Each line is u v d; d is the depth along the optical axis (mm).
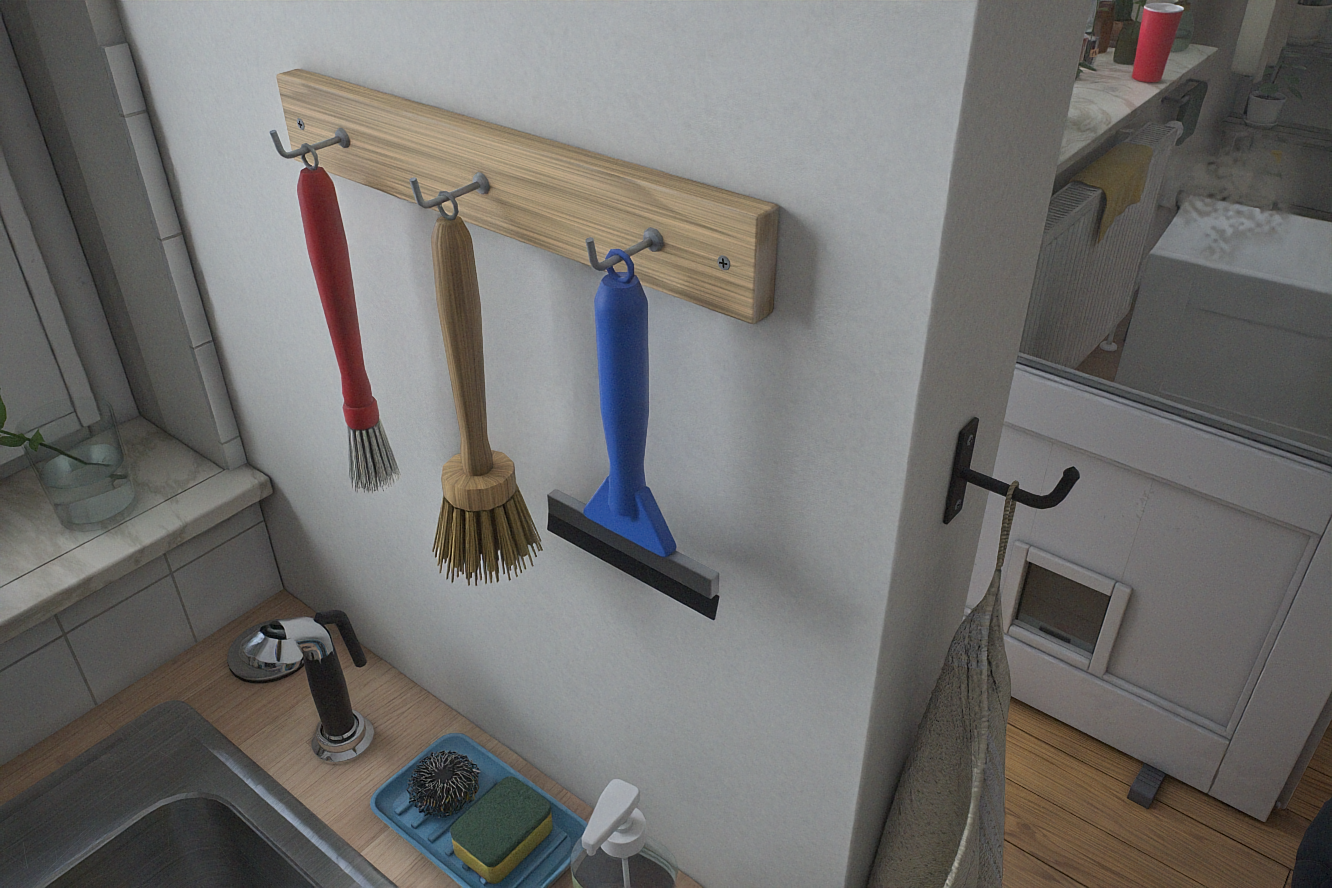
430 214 652
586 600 740
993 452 605
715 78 474
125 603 955
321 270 657
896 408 494
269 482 987
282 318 834
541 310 626
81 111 846
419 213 658
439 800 846
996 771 644
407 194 626
